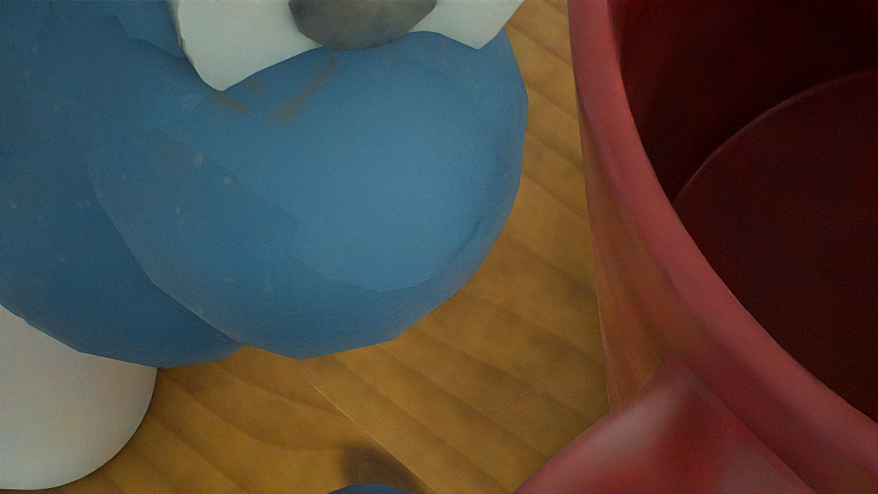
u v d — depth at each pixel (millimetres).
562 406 195
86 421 186
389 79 68
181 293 74
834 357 188
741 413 104
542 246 202
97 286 75
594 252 135
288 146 67
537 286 200
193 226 70
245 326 73
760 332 95
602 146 101
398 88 68
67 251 74
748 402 100
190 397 201
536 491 107
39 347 174
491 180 72
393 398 198
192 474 198
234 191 68
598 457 107
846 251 193
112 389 188
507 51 75
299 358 76
